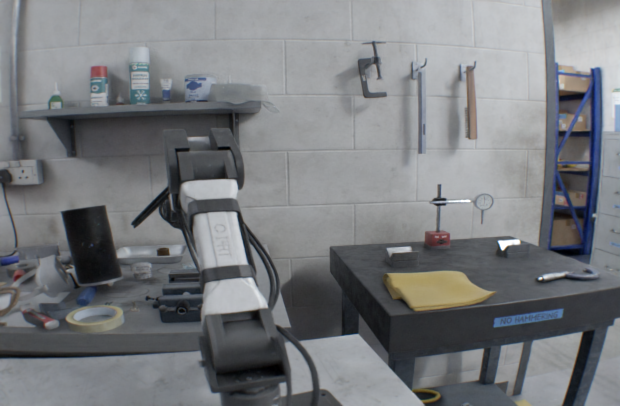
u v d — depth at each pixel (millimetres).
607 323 965
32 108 1239
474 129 1387
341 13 1321
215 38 1283
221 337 434
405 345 850
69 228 925
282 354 428
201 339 443
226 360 428
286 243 1439
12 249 1309
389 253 1185
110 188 1324
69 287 984
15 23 1150
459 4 1367
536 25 1419
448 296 904
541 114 1484
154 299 921
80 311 797
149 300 914
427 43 1378
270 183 1394
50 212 1308
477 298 873
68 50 1222
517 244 1194
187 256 1281
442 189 1481
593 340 978
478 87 1431
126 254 1271
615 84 3299
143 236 1367
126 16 1229
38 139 1260
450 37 1385
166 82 1248
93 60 1241
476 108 1444
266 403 431
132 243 1366
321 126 1382
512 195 1525
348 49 1347
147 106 1106
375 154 1424
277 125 1362
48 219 1311
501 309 868
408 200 1471
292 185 1405
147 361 612
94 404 487
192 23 1264
